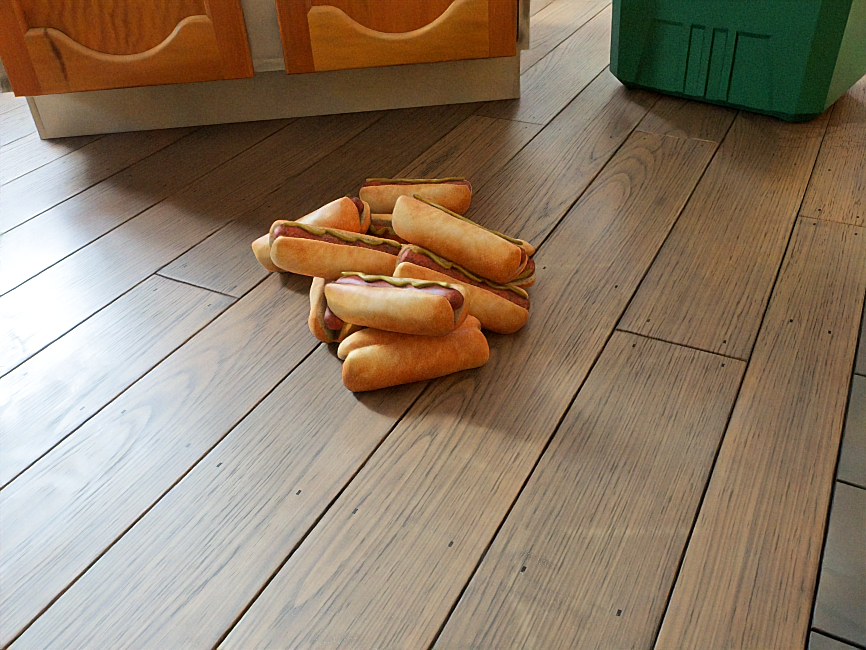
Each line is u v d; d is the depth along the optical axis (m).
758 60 1.219
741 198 1.060
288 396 0.774
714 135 1.233
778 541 0.607
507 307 0.808
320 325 0.813
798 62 1.178
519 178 1.143
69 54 1.187
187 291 0.939
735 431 0.705
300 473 0.689
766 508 0.633
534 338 0.831
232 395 0.779
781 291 0.879
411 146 1.256
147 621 0.577
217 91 1.340
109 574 0.612
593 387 0.763
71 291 0.952
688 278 0.909
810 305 0.855
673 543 0.610
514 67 1.370
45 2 1.153
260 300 0.915
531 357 0.805
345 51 1.227
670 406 0.736
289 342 0.846
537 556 0.606
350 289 0.764
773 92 1.224
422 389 0.774
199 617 0.577
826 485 0.649
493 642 0.550
